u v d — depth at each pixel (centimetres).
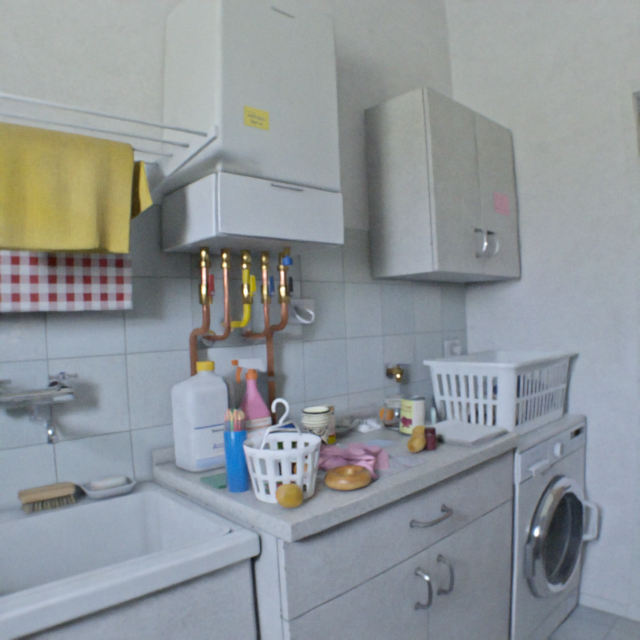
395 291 204.9
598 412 198.4
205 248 132.5
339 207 141.7
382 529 112.6
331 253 180.9
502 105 222.2
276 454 100.7
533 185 214.5
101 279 115.5
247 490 110.3
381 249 190.8
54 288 107.7
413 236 180.1
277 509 99.0
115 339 127.4
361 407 190.4
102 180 99.5
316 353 175.3
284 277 150.8
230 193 117.2
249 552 94.9
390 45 207.7
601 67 188.9
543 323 214.7
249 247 137.8
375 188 191.6
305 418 143.5
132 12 129.4
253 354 157.5
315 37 136.1
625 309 189.5
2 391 107.1
